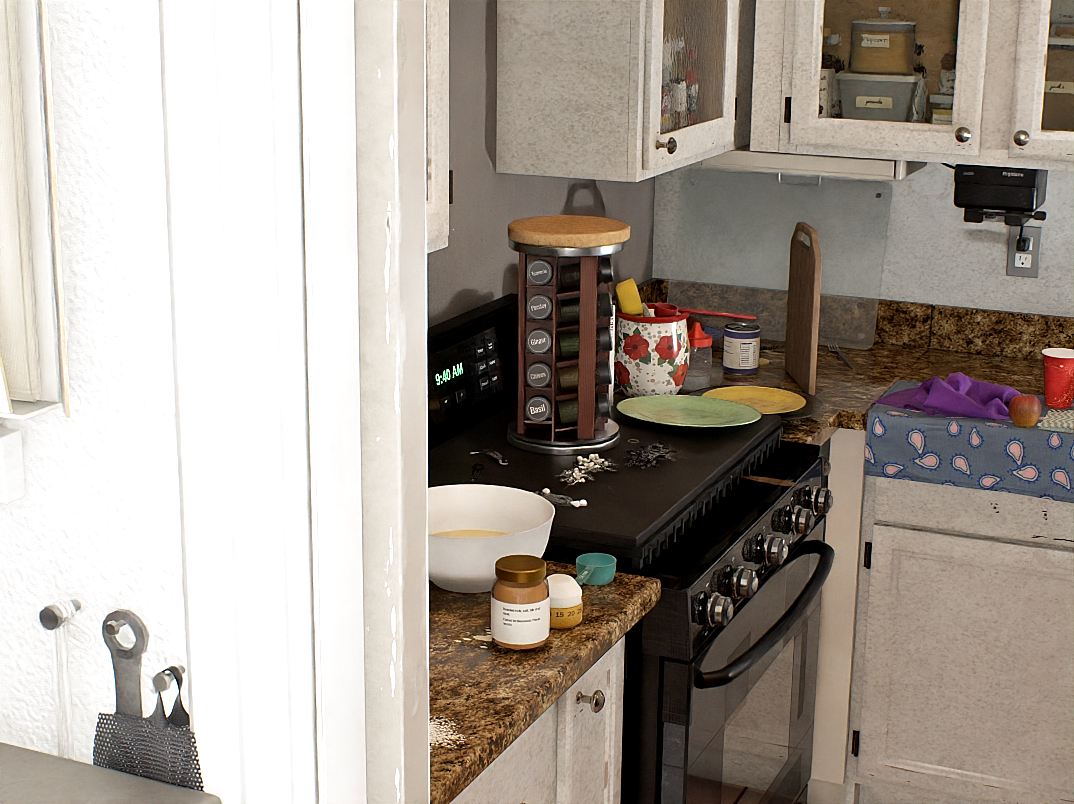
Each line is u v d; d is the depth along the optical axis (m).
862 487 3.483
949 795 3.578
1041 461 3.289
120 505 1.097
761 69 3.676
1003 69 3.476
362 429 1.073
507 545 2.393
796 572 3.069
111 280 1.059
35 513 1.128
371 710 1.120
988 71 3.488
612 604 2.427
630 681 2.603
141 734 1.120
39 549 1.134
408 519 1.086
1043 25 3.410
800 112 3.645
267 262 0.999
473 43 3.190
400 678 1.106
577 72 3.228
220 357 1.026
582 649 2.276
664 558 2.634
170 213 1.010
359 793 1.126
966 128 3.483
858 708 3.615
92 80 1.031
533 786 2.278
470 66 3.190
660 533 2.627
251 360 1.016
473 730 2.038
